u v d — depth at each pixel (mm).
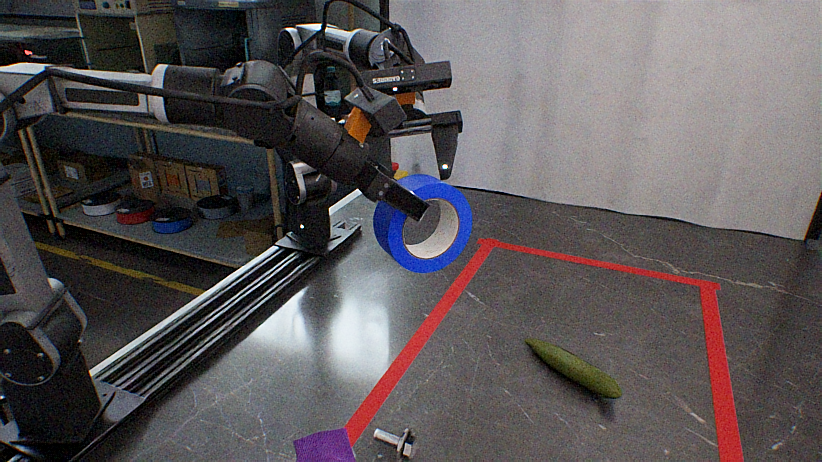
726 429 716
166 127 2293
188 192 3105
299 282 1052
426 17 1385
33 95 501
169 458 671
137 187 3045
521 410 747
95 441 663
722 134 1212
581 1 1220
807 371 823
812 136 1149
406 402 760
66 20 3338
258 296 1011
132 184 3413
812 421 730
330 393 776
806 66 1109
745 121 1181
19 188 3131
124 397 731
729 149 1215
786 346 878
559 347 827
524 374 815
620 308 978
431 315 955
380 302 993
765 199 1240
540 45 1299
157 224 2680
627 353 861
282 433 708
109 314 2331
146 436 703
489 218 1340
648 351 866
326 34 896
